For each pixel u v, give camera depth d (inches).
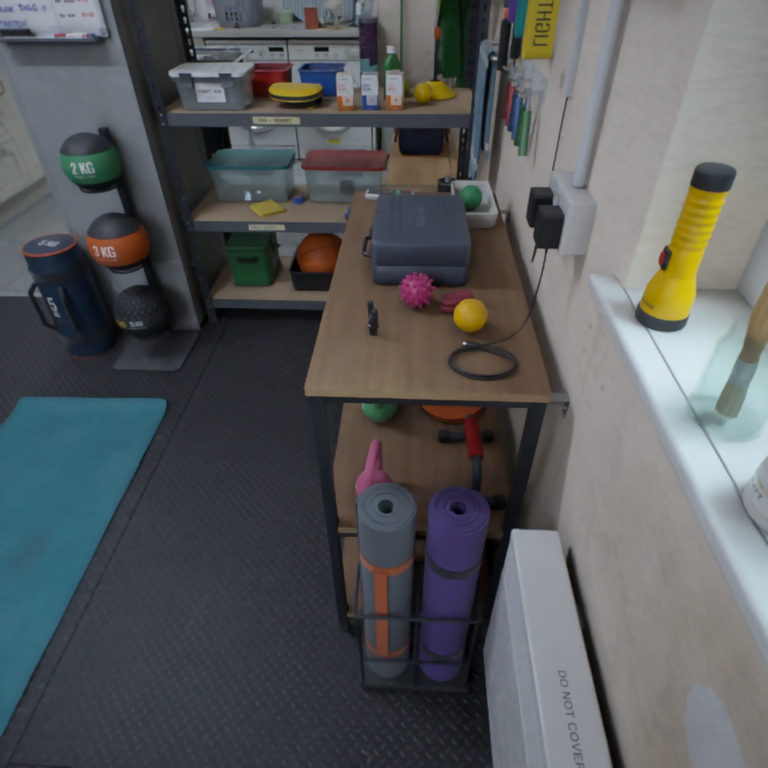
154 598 59.95
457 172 99.52
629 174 27.23
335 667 54.17
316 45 154.44
